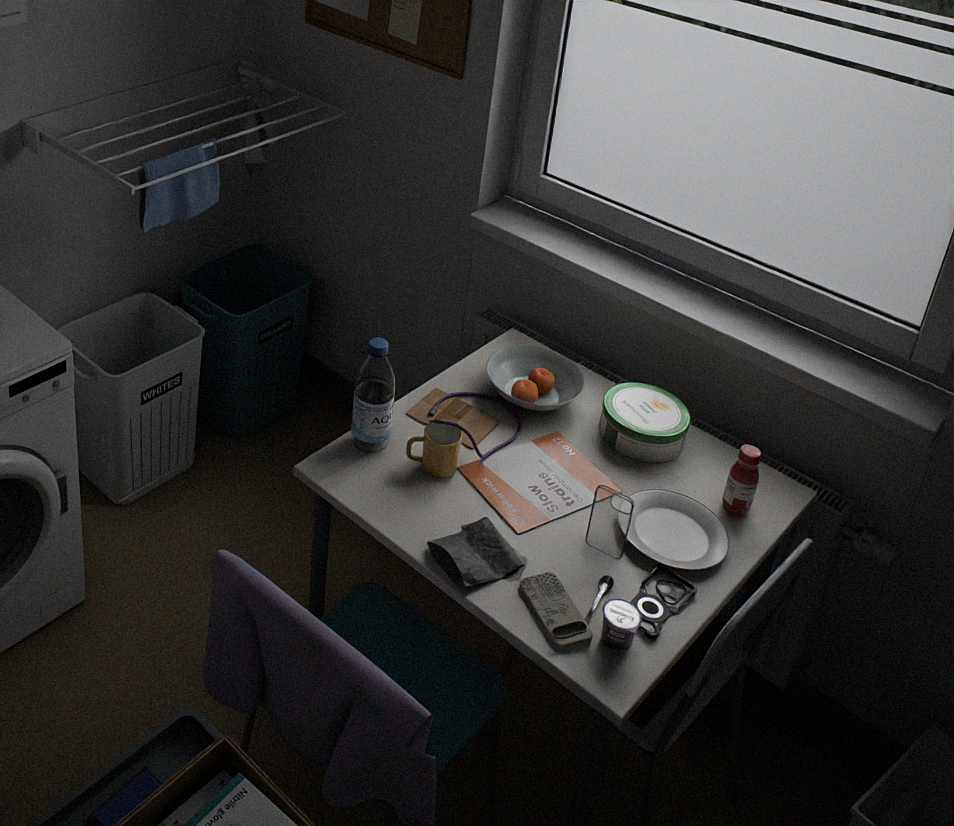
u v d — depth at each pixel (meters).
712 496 2.250
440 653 2.207
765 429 2.485
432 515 2.170
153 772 1.582
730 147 2.505
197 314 3.359
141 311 3.323
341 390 3.629
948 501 2.217
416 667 2.174
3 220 2.961
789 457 2.459
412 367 3.337
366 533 3.100
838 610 2.471
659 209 2.690
